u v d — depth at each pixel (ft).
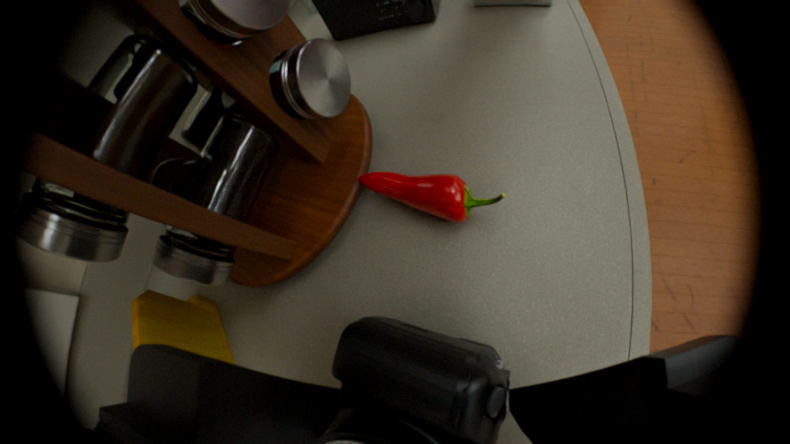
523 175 0.470
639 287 0.311
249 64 0.381
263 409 0.174
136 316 0.389
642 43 3.081
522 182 0.466
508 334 0.380
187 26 0.266
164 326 0.445
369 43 0.898
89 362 0.702
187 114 1.175
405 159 0.603
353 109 0.662
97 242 0.225
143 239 1.017
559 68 0.519
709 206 1.994
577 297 0.354
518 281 0.406
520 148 0.492
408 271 0.497
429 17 0.776
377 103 0.725
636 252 0.331
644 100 2.816
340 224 0.549
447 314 0.435
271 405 0.184
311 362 0.503
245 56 0.369
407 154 0.606
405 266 0.503
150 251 1.054
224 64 0.340
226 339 0.625
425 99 0.653
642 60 3.000
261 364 0.552
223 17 0.252
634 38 3.182
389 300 0.489
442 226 0.503
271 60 0.419
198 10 0.243
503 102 0.550
